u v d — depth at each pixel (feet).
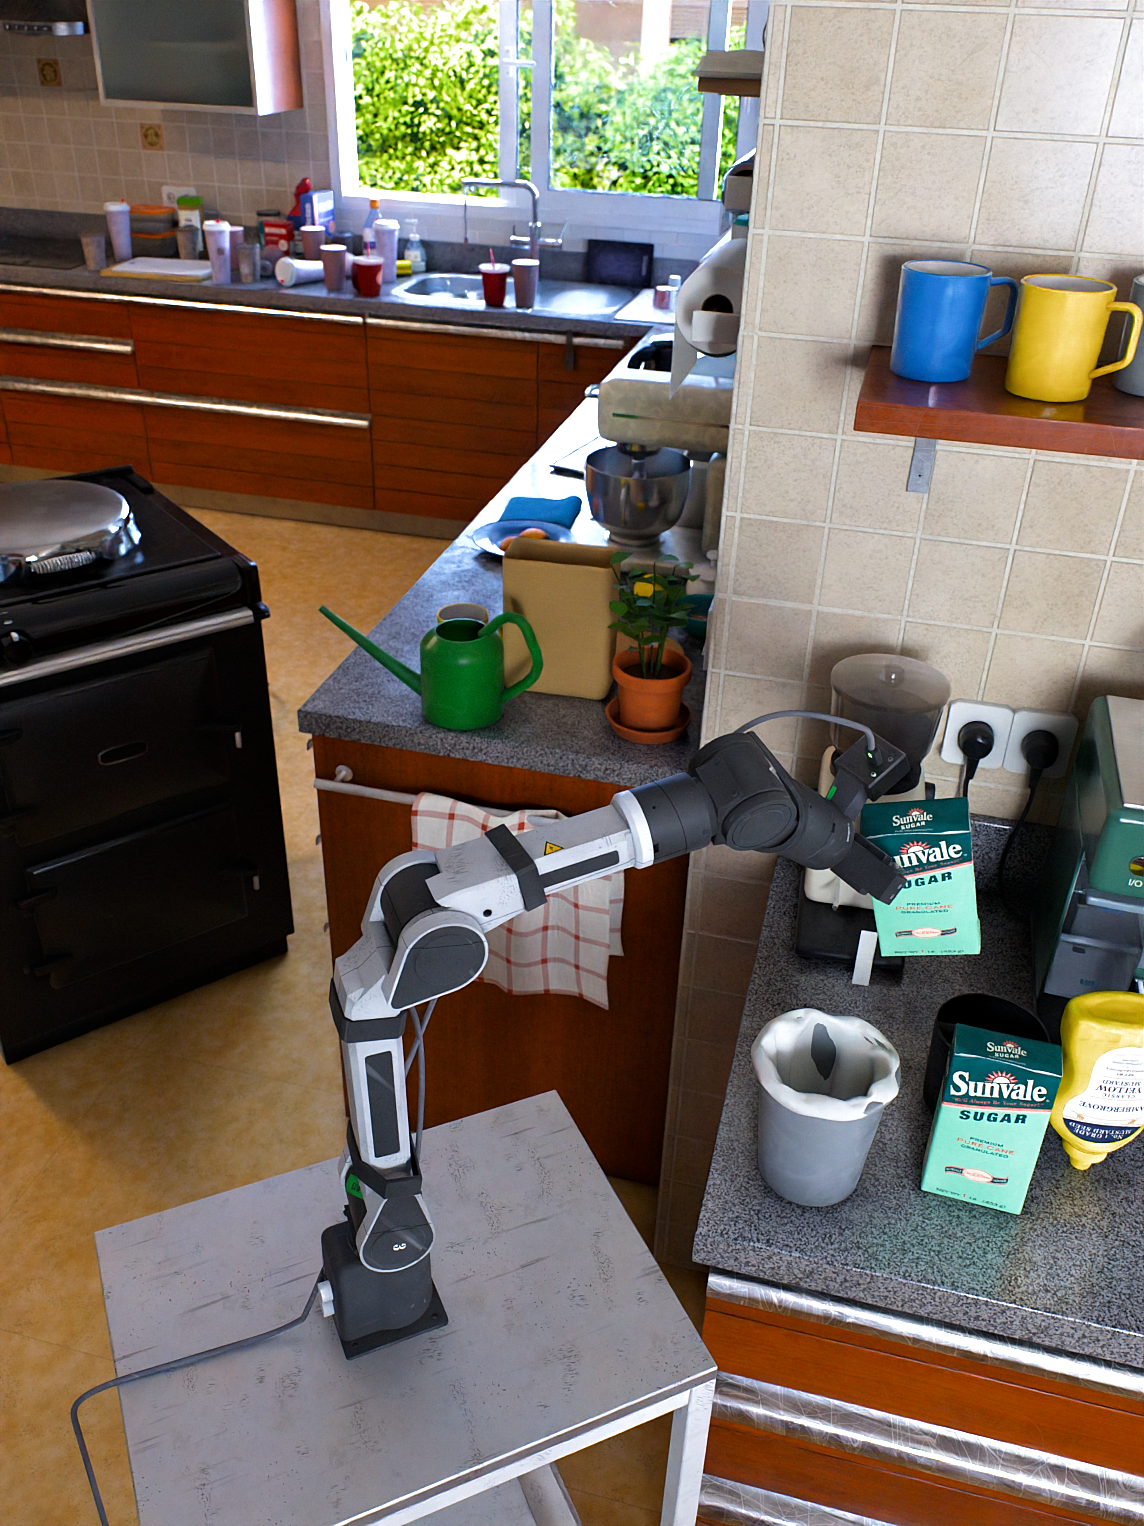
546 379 14.323
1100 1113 3.814
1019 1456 4.019
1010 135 3.954
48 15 14.108
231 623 7.425
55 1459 5.978
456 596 7.568
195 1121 7.749
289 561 15.103
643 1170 7.385
